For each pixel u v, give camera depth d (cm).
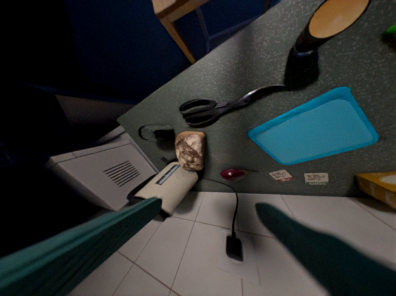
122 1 84.3
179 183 28.1
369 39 13.8
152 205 6.9
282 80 18.7
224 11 68.6
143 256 27.3
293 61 17.1
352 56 14.9
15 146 227.9
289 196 30.5
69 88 97.5
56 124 72.6
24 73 156.2
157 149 41.8
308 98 18.8
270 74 18.8
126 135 51.6
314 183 26.2
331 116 18.6
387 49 13.7
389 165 19.8
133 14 86.4
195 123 29.5
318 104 18.2
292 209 26.7
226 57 19.7
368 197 24.0
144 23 87.0
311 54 16.1
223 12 69.0
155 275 22.6
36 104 67.0
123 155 45.9
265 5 51.1
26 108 159.0
